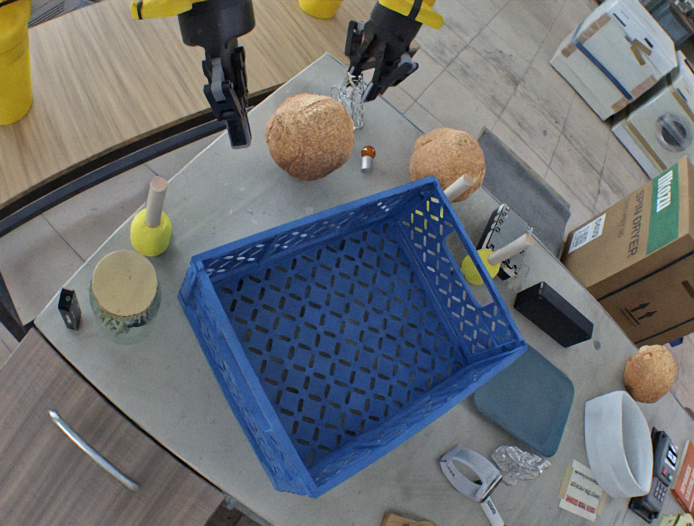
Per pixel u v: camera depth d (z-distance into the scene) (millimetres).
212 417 520
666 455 783
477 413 674
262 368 568
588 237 2220
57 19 724
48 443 423
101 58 743
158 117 755
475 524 605
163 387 508
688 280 1586
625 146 3268
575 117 3023
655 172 3194
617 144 3204
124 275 429
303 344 602
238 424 530
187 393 518
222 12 390
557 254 2142
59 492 405
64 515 396
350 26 696
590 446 732
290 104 613
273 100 721
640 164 3237
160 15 350
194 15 387
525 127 2665
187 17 391
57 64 698
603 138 3118
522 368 736
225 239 607
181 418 504
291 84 749
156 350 520
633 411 727
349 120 631
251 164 663
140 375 501
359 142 763
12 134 621
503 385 708
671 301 1705
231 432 523
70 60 712
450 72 2543
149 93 763
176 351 530
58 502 399
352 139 639
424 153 705
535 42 3217
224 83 412
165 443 486
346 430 583
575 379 788
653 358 779
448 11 2824
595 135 3070
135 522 435
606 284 1862
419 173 720
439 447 628
